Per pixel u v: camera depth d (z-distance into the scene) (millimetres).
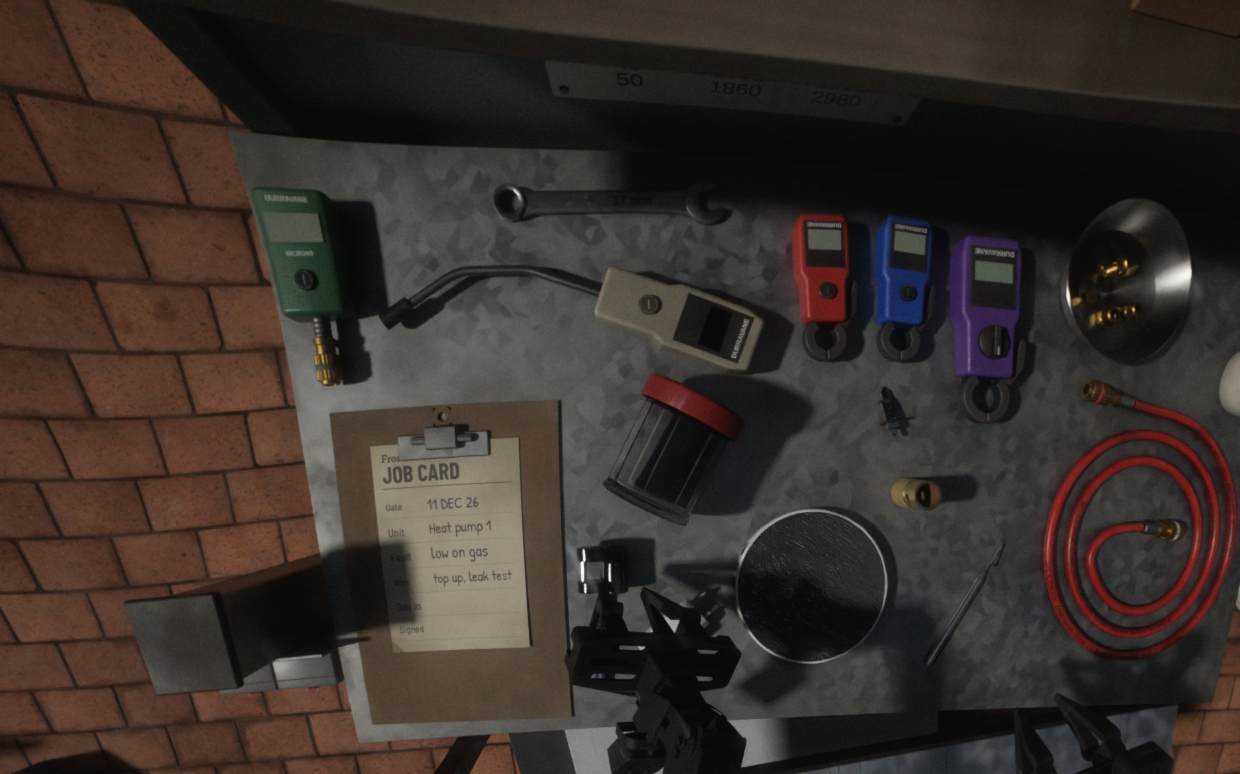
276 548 1315
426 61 396
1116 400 611
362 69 404
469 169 472
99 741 1428
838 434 618
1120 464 651
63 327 1079
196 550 1283
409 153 461
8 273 1041
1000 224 541
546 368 555
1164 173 520
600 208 494
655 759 578
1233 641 1765
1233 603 757
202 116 987
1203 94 289
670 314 522
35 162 989
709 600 675
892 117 453
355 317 507
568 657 523
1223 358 620
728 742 483
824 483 638
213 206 1036
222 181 1023
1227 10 270
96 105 971
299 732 1506
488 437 570
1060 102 289
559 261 514
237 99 413
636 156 484
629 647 685
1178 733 1878
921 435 627
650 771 609
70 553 1240
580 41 253
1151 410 626
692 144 500
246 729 1479
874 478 641
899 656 730
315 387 527
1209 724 1883
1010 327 557
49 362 1098
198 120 990
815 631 696
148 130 987
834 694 739
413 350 528
